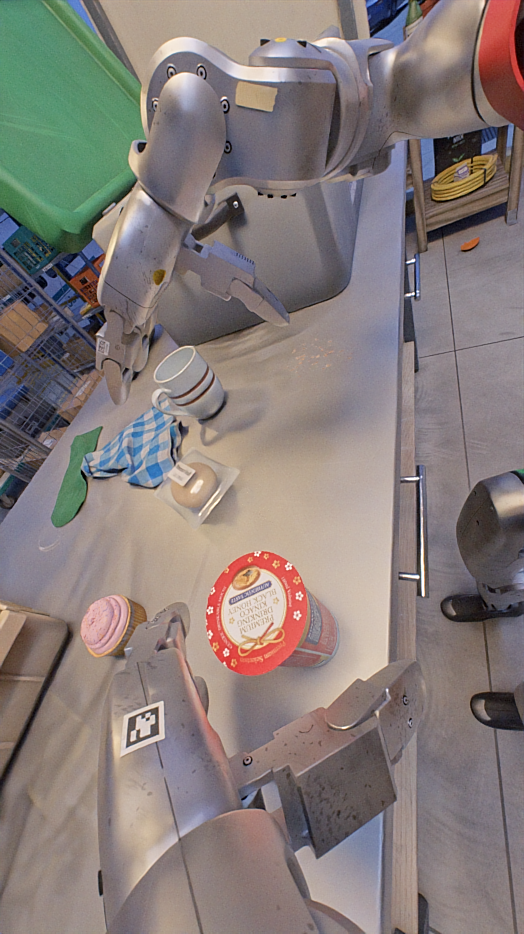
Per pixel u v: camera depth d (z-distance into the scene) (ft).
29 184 1.842
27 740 1.122
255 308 0.807
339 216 1.689
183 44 0.475
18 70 2.000
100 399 2.655
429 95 0.632
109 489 1.799
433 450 4.024
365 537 0.962
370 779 0.350
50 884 0.838
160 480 1.568
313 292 1.808
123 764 0.309
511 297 4.811
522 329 4.405
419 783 2.512
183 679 0.406
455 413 4.169
